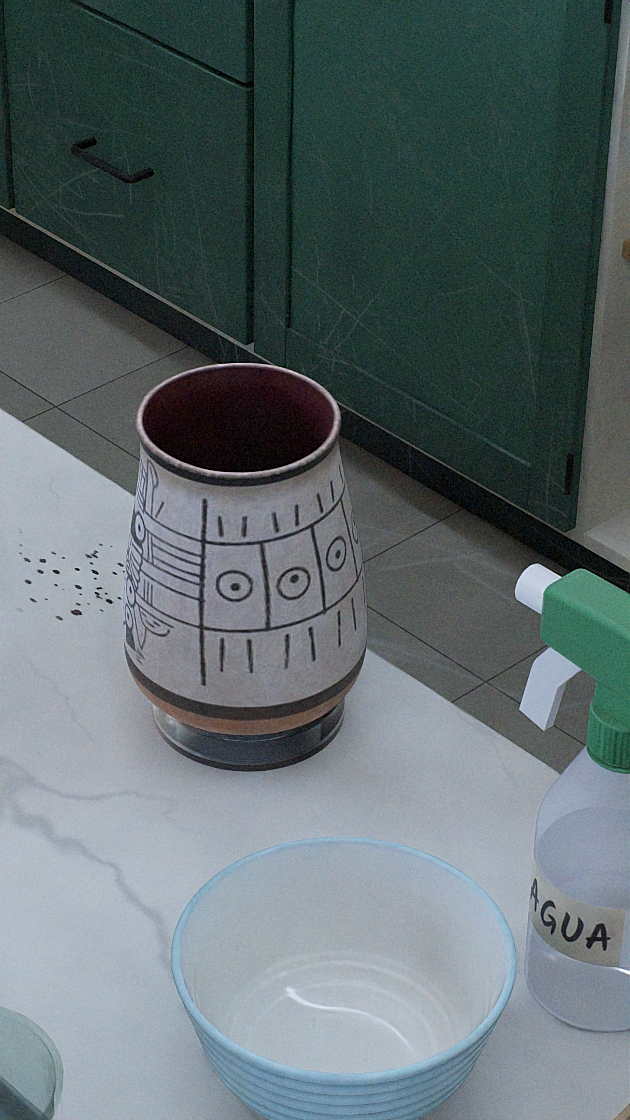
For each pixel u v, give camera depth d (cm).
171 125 320.2
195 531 128.1
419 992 121.9
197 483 126.6
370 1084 110.3
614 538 295.8
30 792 135.7
